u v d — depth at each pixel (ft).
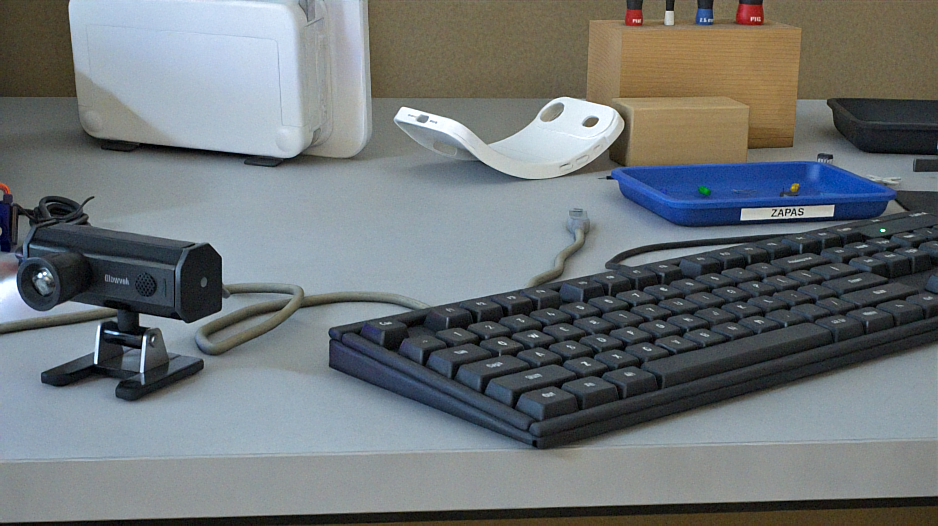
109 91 4.463
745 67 4.691
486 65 5.602
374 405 2.694
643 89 4.619
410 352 2.724
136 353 2.838
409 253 3.582
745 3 4.746
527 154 4.395
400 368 2.694
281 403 2.691
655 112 4.410
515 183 4.251
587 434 2.556
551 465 2.544
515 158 4.328
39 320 3.020
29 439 2.515
